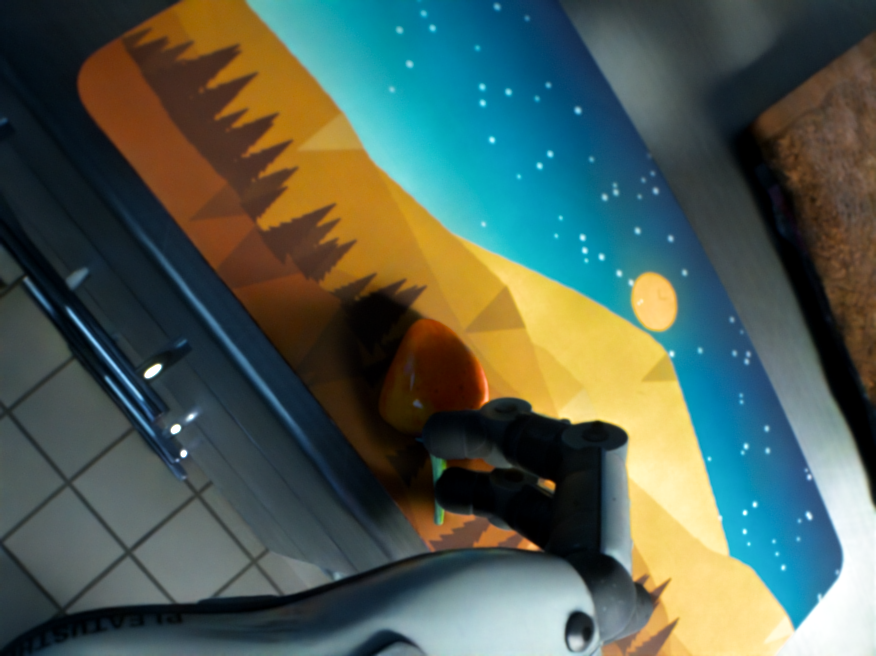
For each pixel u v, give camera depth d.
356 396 0.162
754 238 0.196
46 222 0.376
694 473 0.197
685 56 0.179
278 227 0.150
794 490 0.212
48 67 0.131
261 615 0.073
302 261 0.153
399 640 0.070
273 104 0.144
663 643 0.202
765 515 0.209
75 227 0.304
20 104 0.135
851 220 0.176
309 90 0.146
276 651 0.068
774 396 0.203
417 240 0.160
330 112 0.148
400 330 0.162
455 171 0.160
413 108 0.154
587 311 0.177
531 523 0.130
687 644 0.206
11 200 0.444
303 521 0.401
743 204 0.193
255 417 0.184
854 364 0.197
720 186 0.189
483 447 0.131
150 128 0.137
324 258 0.154
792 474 0.210
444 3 0.152
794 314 0.206
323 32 0.144
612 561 0.086
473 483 0.138
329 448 0.165
